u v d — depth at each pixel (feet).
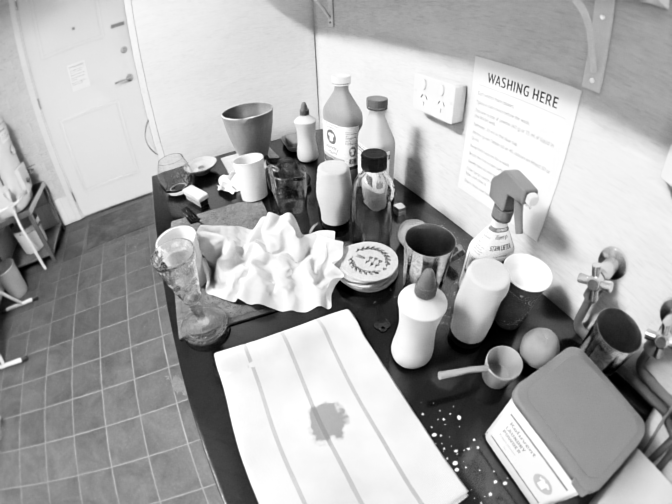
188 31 2.692
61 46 5.579
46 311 5.338
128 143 7.774
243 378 1.471
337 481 1.103
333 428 1.288
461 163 2.157
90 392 4.114
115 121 7.309
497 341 1.601
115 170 7.943
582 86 1.223
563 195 1.538
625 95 1.056
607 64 1.077
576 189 1.454
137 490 3.065
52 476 2.888
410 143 2.590
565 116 1.372
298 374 1.501
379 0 2.254
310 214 2.540
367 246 2.059
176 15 2.549
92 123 6.992
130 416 3.908
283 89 3.502
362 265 1.932
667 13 0.724
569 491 0.728
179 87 2.946
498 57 1.600
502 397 1.352
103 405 3.980
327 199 2.204
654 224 1.099
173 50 2.721
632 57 0.956
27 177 5.849
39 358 4.448
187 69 2.891
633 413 0.800
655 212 1.082
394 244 2.243
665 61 0.826
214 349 1.627
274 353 1.559
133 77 6.995
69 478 2.949
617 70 1.045
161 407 4.086
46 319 5.176
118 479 3.129
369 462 1.163
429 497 1.019
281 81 3.441
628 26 0.909
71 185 7.419
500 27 1.502
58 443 3.323
